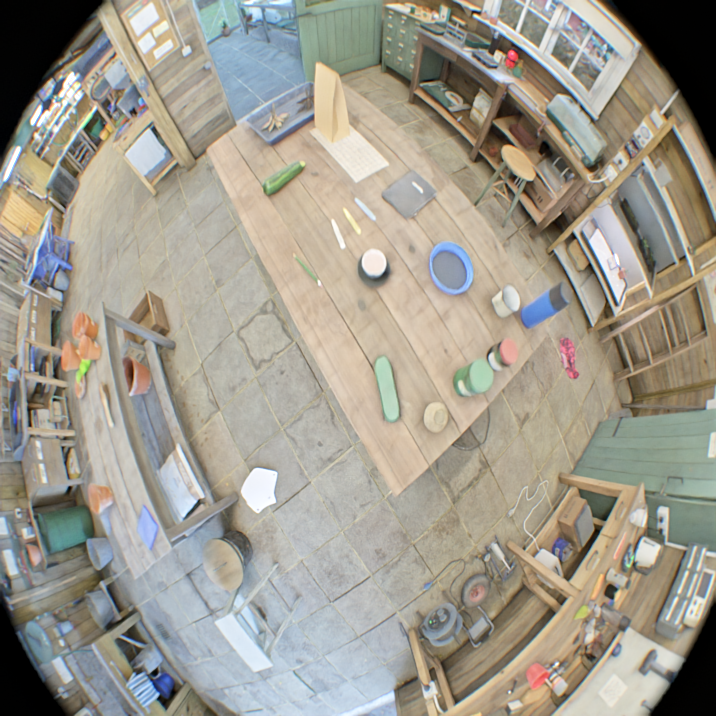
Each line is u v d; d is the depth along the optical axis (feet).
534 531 5.031
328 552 5.047
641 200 2.478
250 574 4.954
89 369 2.818
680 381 2.842
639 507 2.277
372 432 2.742
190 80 3.709
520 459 5.244
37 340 3.838
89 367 2.822
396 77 6.749
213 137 6.075
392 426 2.749
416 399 2.778
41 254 3.711
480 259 2.975
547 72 2.794
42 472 2.984
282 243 2.986
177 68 3.040
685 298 2.036
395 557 5.035
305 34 4.439
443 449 2.719
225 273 5.733
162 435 4.453
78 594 2.912
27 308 3.211
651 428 2.968
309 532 5.095
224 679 4.445
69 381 5.429
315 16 3.925
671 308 2.715
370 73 6.772
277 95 6.603
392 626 4.820
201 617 4.735
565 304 2.063
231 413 5.365
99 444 2.679
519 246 5.855
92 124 5.496
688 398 2.397
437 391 2.799
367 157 3.147
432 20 3.687
